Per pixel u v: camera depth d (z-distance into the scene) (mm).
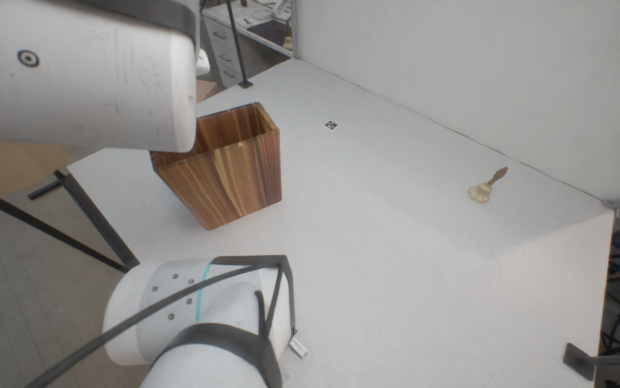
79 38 134
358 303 691
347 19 1175
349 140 1096
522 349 641
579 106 833
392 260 770
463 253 795
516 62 869
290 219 843
